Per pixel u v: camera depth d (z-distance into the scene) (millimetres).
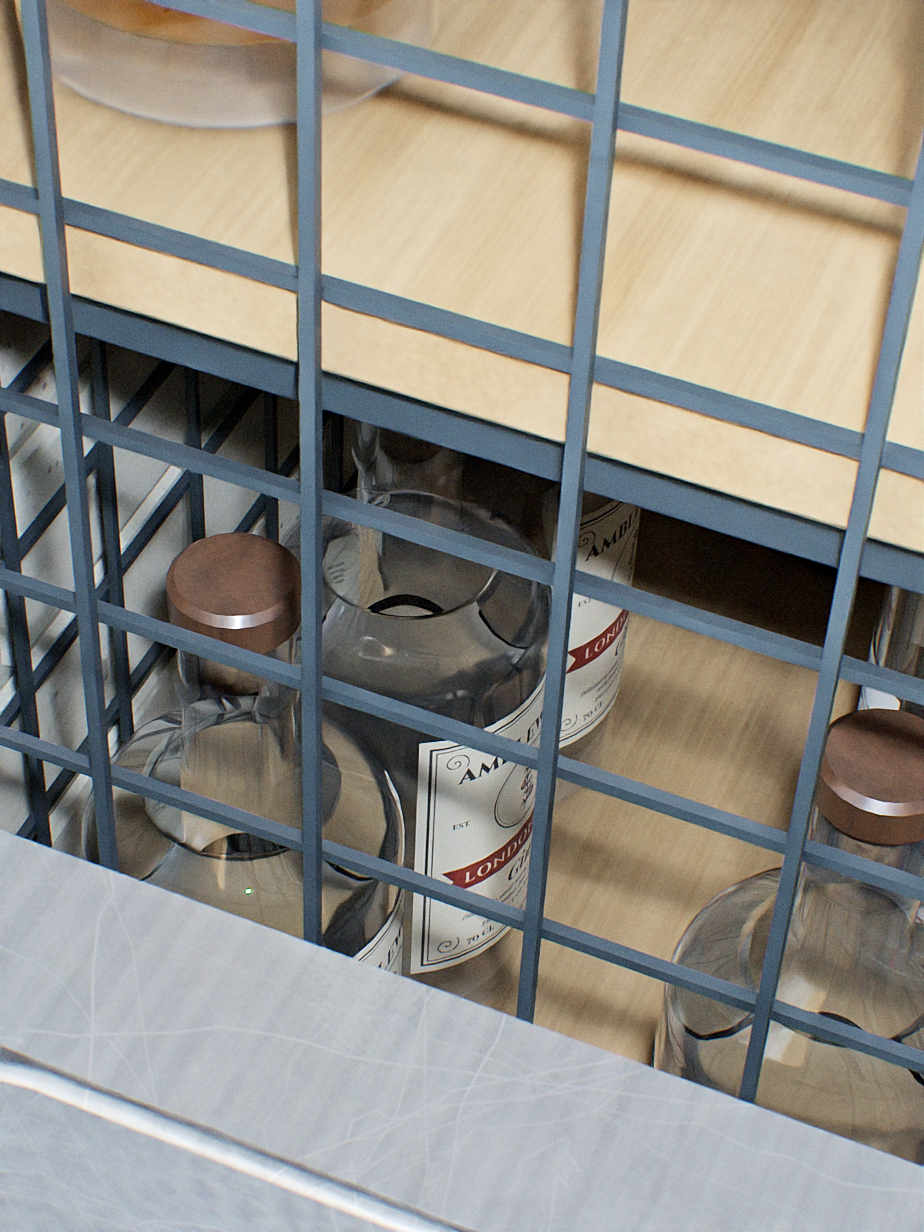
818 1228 417
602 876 892
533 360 448
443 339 460
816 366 456
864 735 607
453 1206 417
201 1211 435
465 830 778
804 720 946
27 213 480
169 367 750
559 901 884
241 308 475
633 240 479
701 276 472
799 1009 538
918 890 497
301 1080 433
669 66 519
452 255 474
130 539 824
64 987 444
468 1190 419
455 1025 442
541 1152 425
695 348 458
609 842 902
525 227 481
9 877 460
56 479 756
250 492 909
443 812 769
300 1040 438
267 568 638
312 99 426
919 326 465
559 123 504
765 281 472
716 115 508
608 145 409
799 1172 424
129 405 737
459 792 765
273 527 866
